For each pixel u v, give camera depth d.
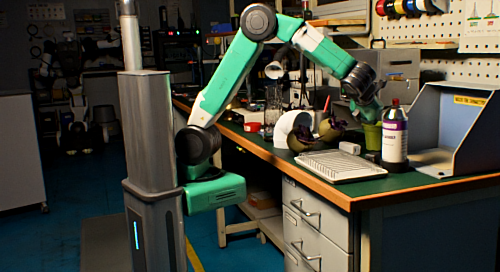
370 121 1.335
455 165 1.183
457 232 1.267
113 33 5.385
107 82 6.326
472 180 1.165
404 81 1.576
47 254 2.638
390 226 1.183
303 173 1.280
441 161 1.314
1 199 3.116
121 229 2.946
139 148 1.211
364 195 1.081
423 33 1.695
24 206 3.473
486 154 1.212
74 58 5.017
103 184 3.945
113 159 4.812
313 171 1.271
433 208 1.221
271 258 2.471
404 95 1.588
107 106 5.984
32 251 2.686
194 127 1.300
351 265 1.167
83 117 5.329
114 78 6.347
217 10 6.187
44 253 2.653
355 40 2.011
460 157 1.183
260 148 1.601
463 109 1.356
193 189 1.267
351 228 1.145
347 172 1.260
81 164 4.662
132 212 1.288
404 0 1.646
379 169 1.237
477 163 1.207
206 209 1.292
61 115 5.977
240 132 1.899
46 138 6.122
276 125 1.594
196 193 1.265
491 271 1.343
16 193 3.167
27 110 3.130
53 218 3.199
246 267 2.385
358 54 1.645
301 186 1.376
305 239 1.392
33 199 3.240
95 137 5.158
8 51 5.848
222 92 1.271
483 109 1.178
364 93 1.236
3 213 3.342
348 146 1.461
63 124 5.996
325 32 1.962
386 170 1.252
